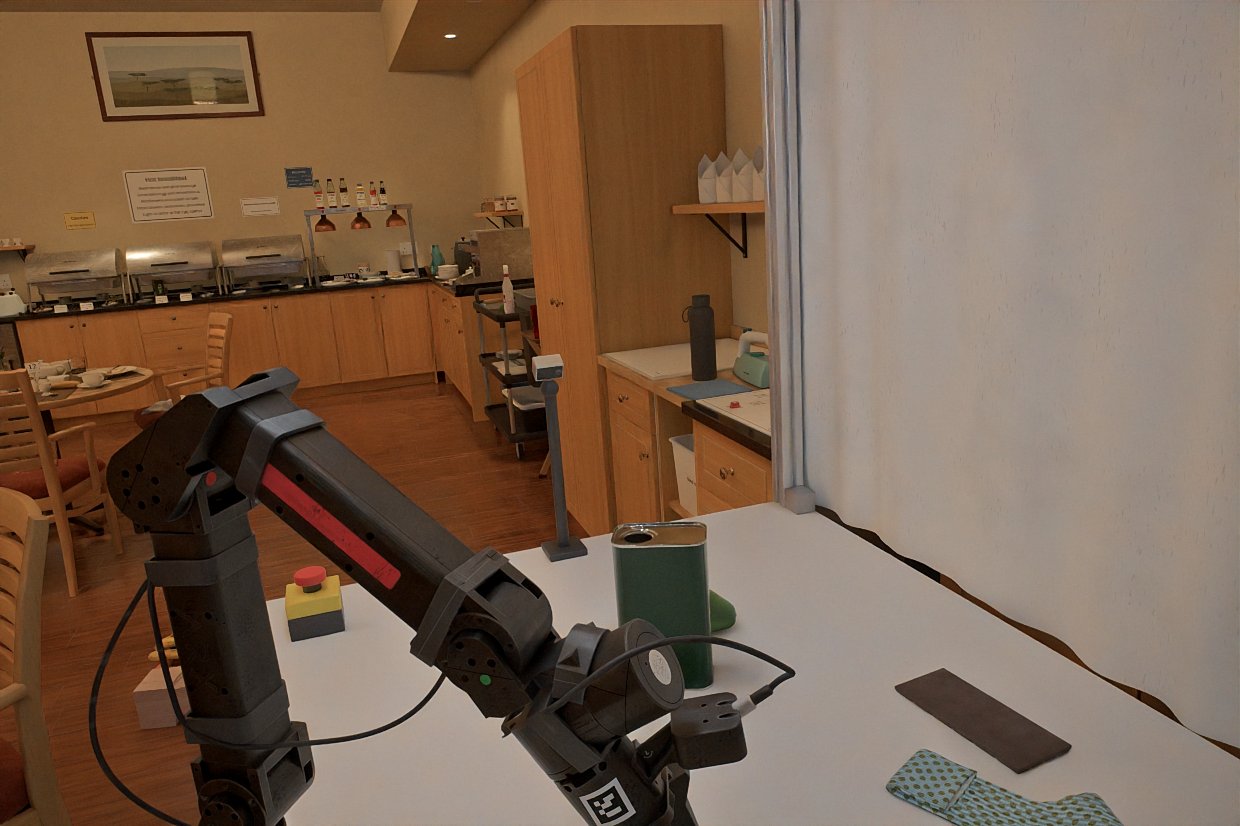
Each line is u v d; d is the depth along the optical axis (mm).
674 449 2648
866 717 877
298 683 1016
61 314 6348
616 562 920
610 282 3032
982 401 1045
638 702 524
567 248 3230
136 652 3019
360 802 802
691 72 2971
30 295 6450
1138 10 786
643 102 2938
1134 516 861
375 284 7027
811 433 1441
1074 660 1094
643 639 552
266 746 634
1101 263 869
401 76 7457
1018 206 940
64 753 2457
